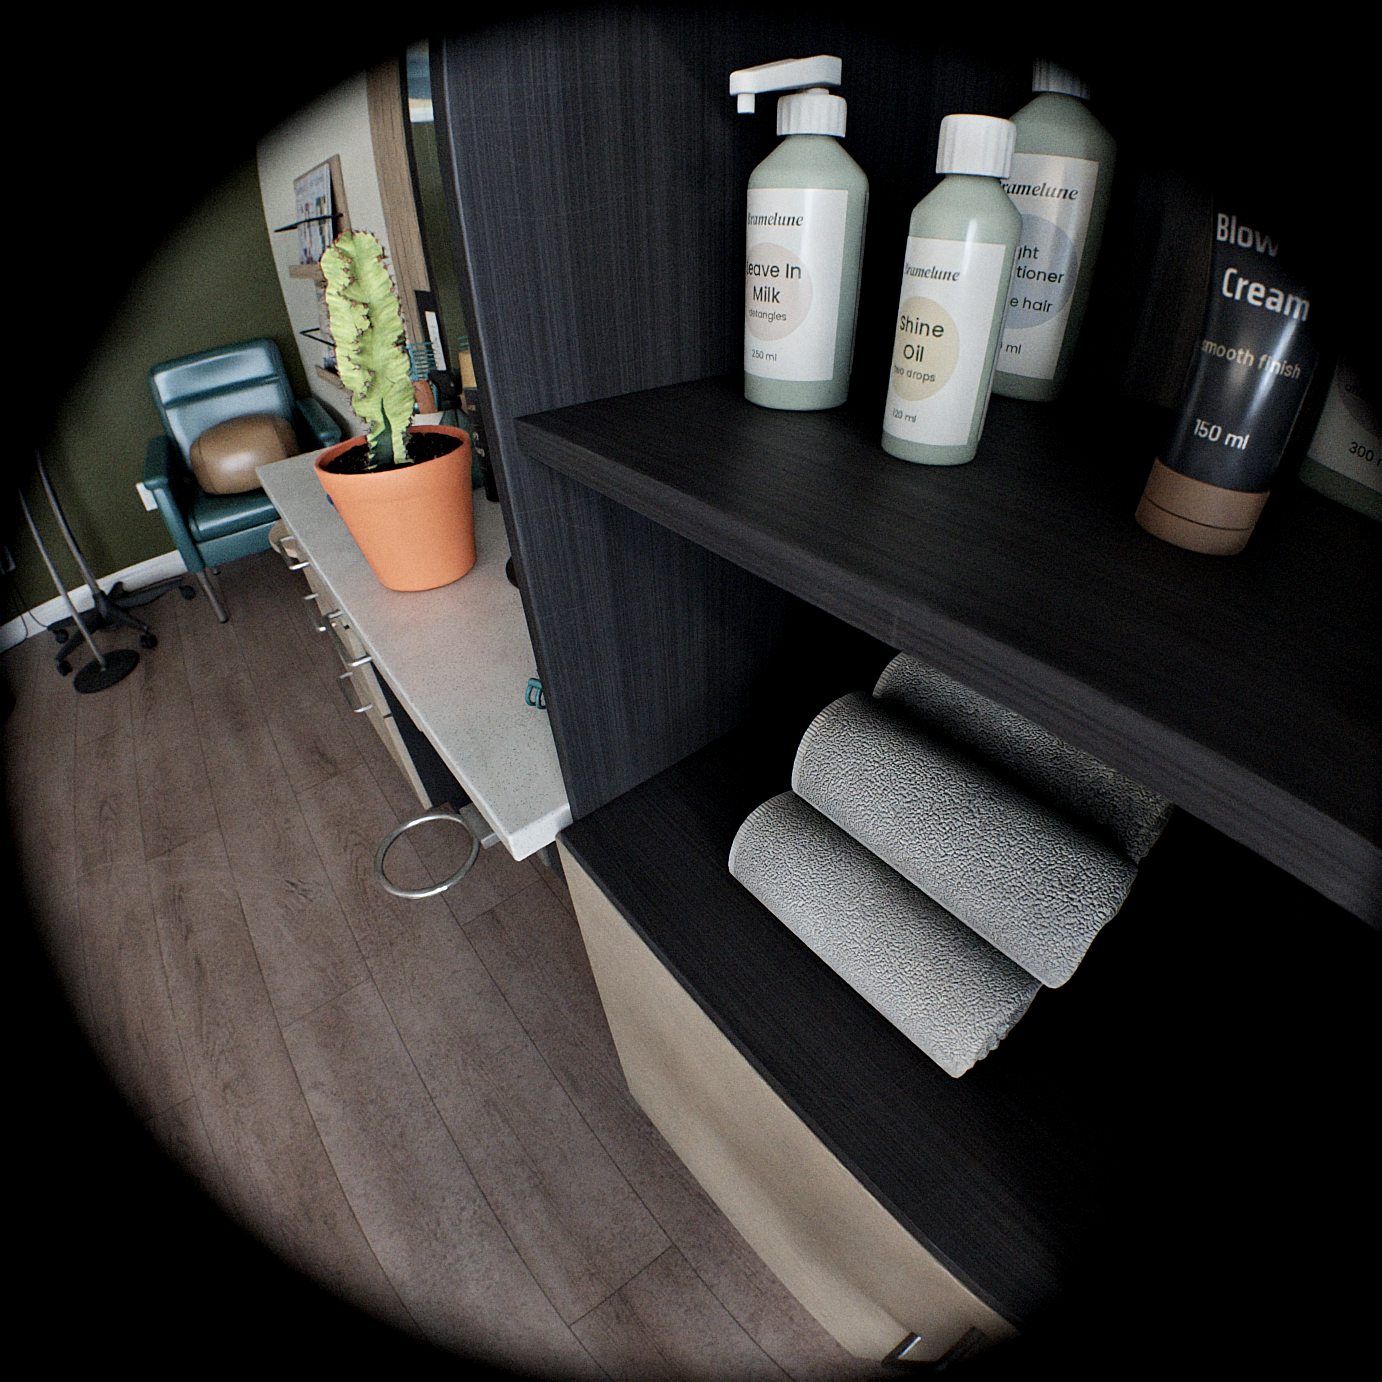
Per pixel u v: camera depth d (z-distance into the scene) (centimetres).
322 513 102.4
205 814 151.4
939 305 22.1
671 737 54.4
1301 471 26.5
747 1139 48.8
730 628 52.3
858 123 35.2
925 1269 31.5
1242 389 16.9
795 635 59.2
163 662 204.1
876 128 36.2
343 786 160.1
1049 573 18.7
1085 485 24.7
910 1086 35.6
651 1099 81.3
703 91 28.6
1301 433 31.0
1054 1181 30.9
